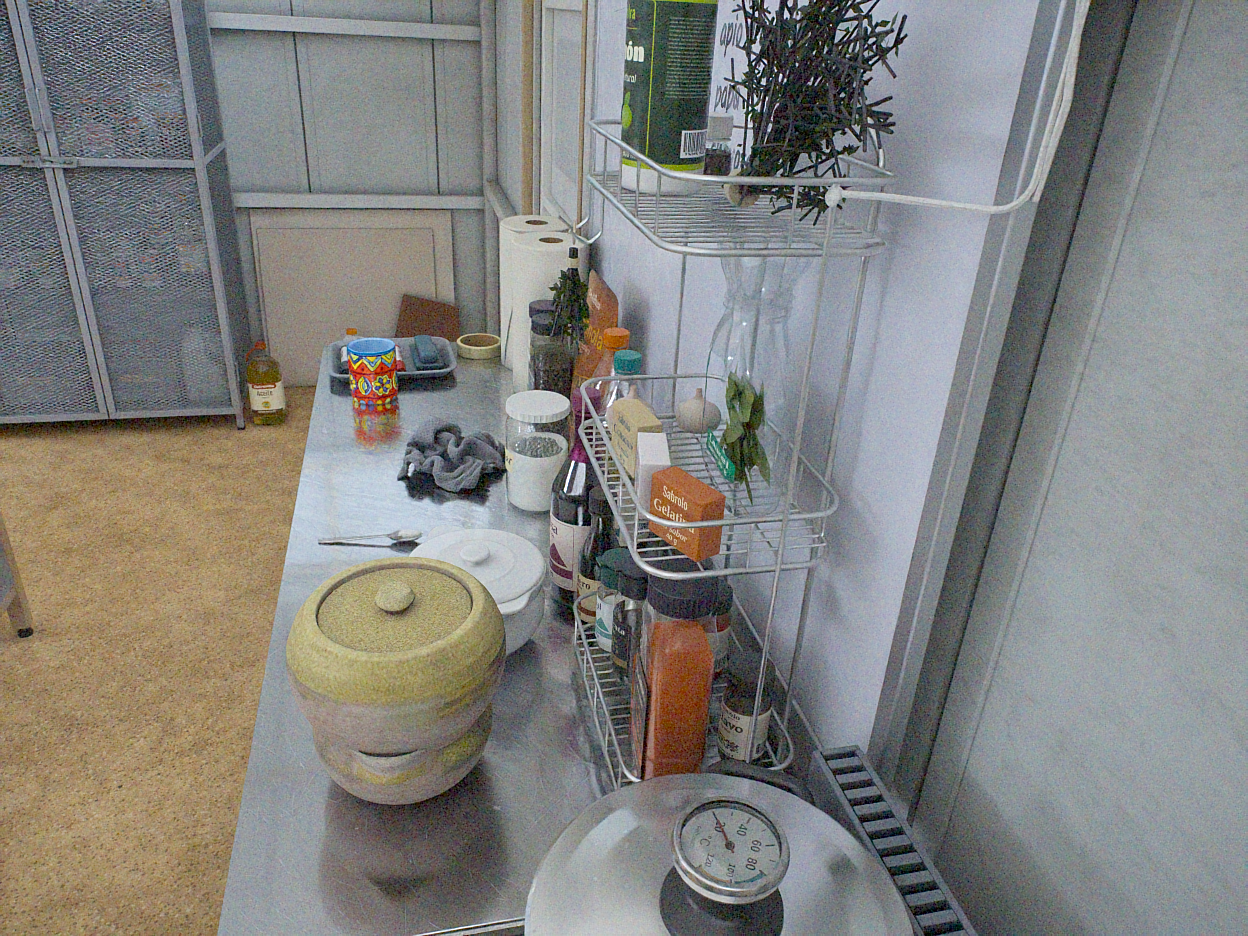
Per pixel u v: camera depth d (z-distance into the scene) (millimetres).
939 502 587
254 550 2770
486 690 761
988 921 677
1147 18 487
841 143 696
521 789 832
